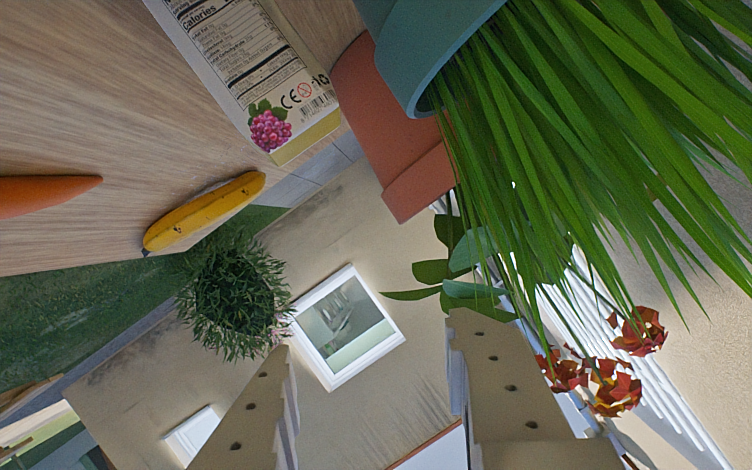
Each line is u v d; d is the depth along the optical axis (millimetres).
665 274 706
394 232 5528
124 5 211
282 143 188
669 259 144
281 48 184
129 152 328
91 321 4266
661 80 128
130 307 4782
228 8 183
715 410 910
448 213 458
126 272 3591
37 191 273
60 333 3958
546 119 168
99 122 276
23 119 235
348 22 365
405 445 5665
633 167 143
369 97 403
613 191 151
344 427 5688
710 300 629
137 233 484
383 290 5573
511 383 85
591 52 139
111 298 3974
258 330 4437
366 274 5572
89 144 289
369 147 428
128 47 236
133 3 214
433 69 163
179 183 436
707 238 131
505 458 57
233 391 6766
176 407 6821
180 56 269
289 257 5604
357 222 5543
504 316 465
